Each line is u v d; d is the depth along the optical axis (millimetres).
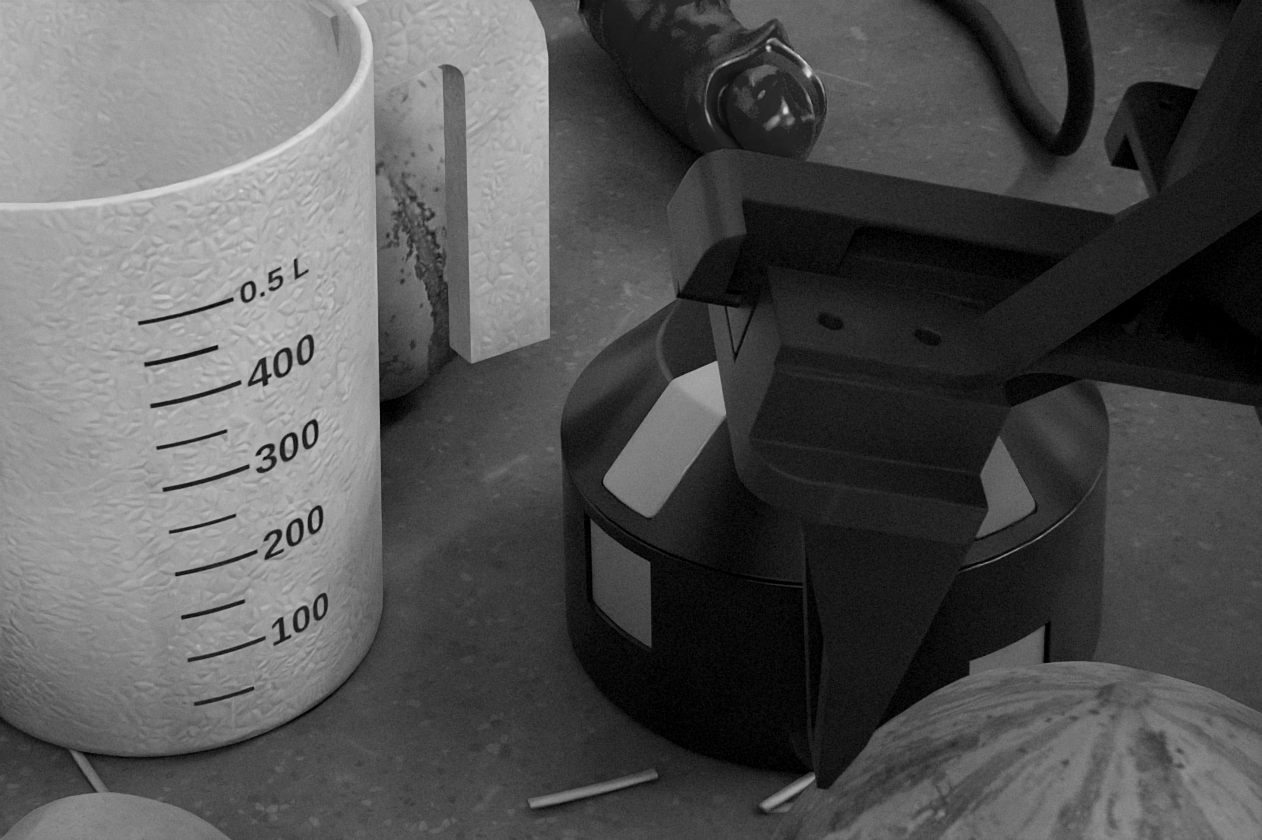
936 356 341
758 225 347
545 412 615
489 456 603
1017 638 507
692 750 522
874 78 730
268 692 525
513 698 537
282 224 473
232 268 470
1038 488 501
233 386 483
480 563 573
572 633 545
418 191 565
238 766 526
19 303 466
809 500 342
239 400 486
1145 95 376
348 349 503
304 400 496
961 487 346
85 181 553
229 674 518
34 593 507
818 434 344
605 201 687
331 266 488
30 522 496
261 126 541
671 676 515
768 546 494
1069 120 659
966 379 341
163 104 546
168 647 511
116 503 491
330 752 528
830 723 394
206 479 491
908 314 346
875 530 346
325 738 531
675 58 694
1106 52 734
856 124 711
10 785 526
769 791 512
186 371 477
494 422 613
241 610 511
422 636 554
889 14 759
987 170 688
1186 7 752
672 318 530
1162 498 576
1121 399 606
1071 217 358
